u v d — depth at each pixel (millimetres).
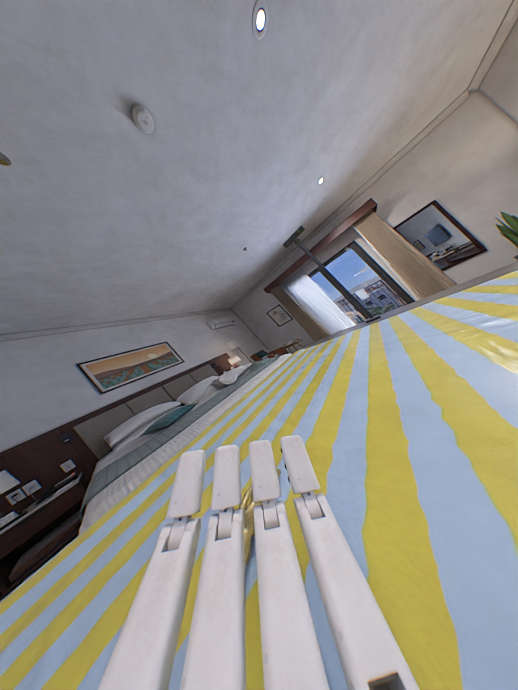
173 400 2530
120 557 167
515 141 1795
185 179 1305
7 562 1128
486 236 2153
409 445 132
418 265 2460
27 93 718
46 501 1251
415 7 1033
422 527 88
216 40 814
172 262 2084
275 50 929
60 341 2179
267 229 2379
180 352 3163
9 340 1907
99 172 1044
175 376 2788
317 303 3565
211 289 3298
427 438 130
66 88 748
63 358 2097
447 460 110
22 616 157
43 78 705
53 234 1228
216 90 961
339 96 1281
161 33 735
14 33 608
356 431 172
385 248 2574
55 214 1129
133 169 1106
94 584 152
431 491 100
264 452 88
